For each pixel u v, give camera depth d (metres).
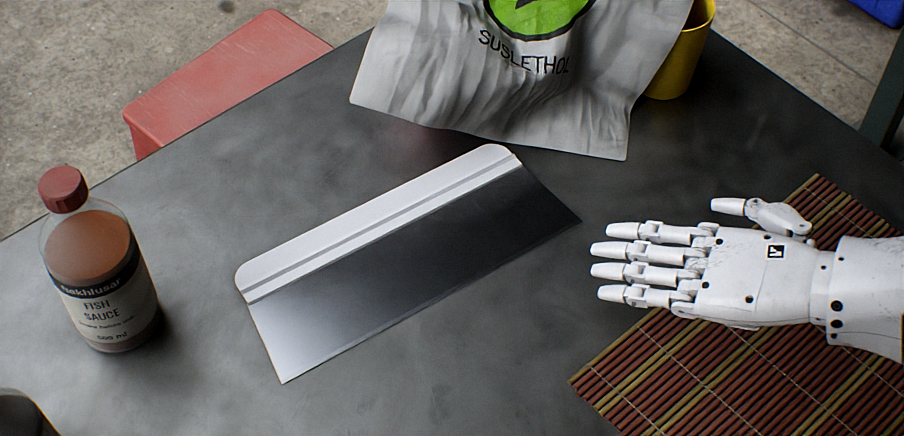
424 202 0.953
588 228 0.943
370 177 0.981
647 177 0.977
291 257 0.921
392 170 0.986
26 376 0.858
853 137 1.005
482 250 0.927
